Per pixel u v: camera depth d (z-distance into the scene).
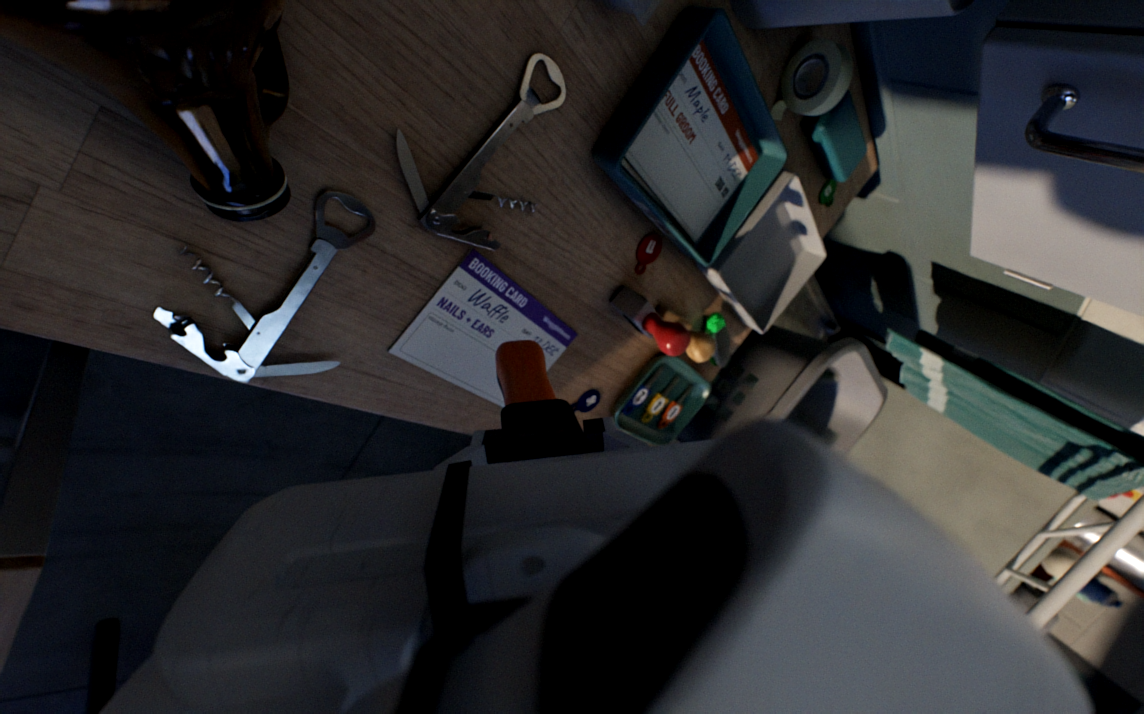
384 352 0.343
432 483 0.163
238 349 0.283
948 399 0.808
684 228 0.440
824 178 0.546
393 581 0.122
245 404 1.166
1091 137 0.297
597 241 0.402
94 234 0.223
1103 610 2.327
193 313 0.263
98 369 0.960
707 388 0.625
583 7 0.294
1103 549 0.449
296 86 0.237
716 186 0.435
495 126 0.299
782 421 0.057
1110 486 0.656
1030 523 1.051
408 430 1.502
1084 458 0.598
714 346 0.472
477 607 0.073
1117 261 0.374
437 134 0.286
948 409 0.853
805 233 0.558
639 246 0.431
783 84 0.423
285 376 0.311
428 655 0.067
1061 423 0.546
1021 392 0.616
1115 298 0.413
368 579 0.123
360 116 0.259
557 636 0.058
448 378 0.386
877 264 0.878
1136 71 0.249
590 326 0.453
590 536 0.119
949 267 0.719
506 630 0.067
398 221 0.300
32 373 0.905
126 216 0.226
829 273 1.095
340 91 0.248
